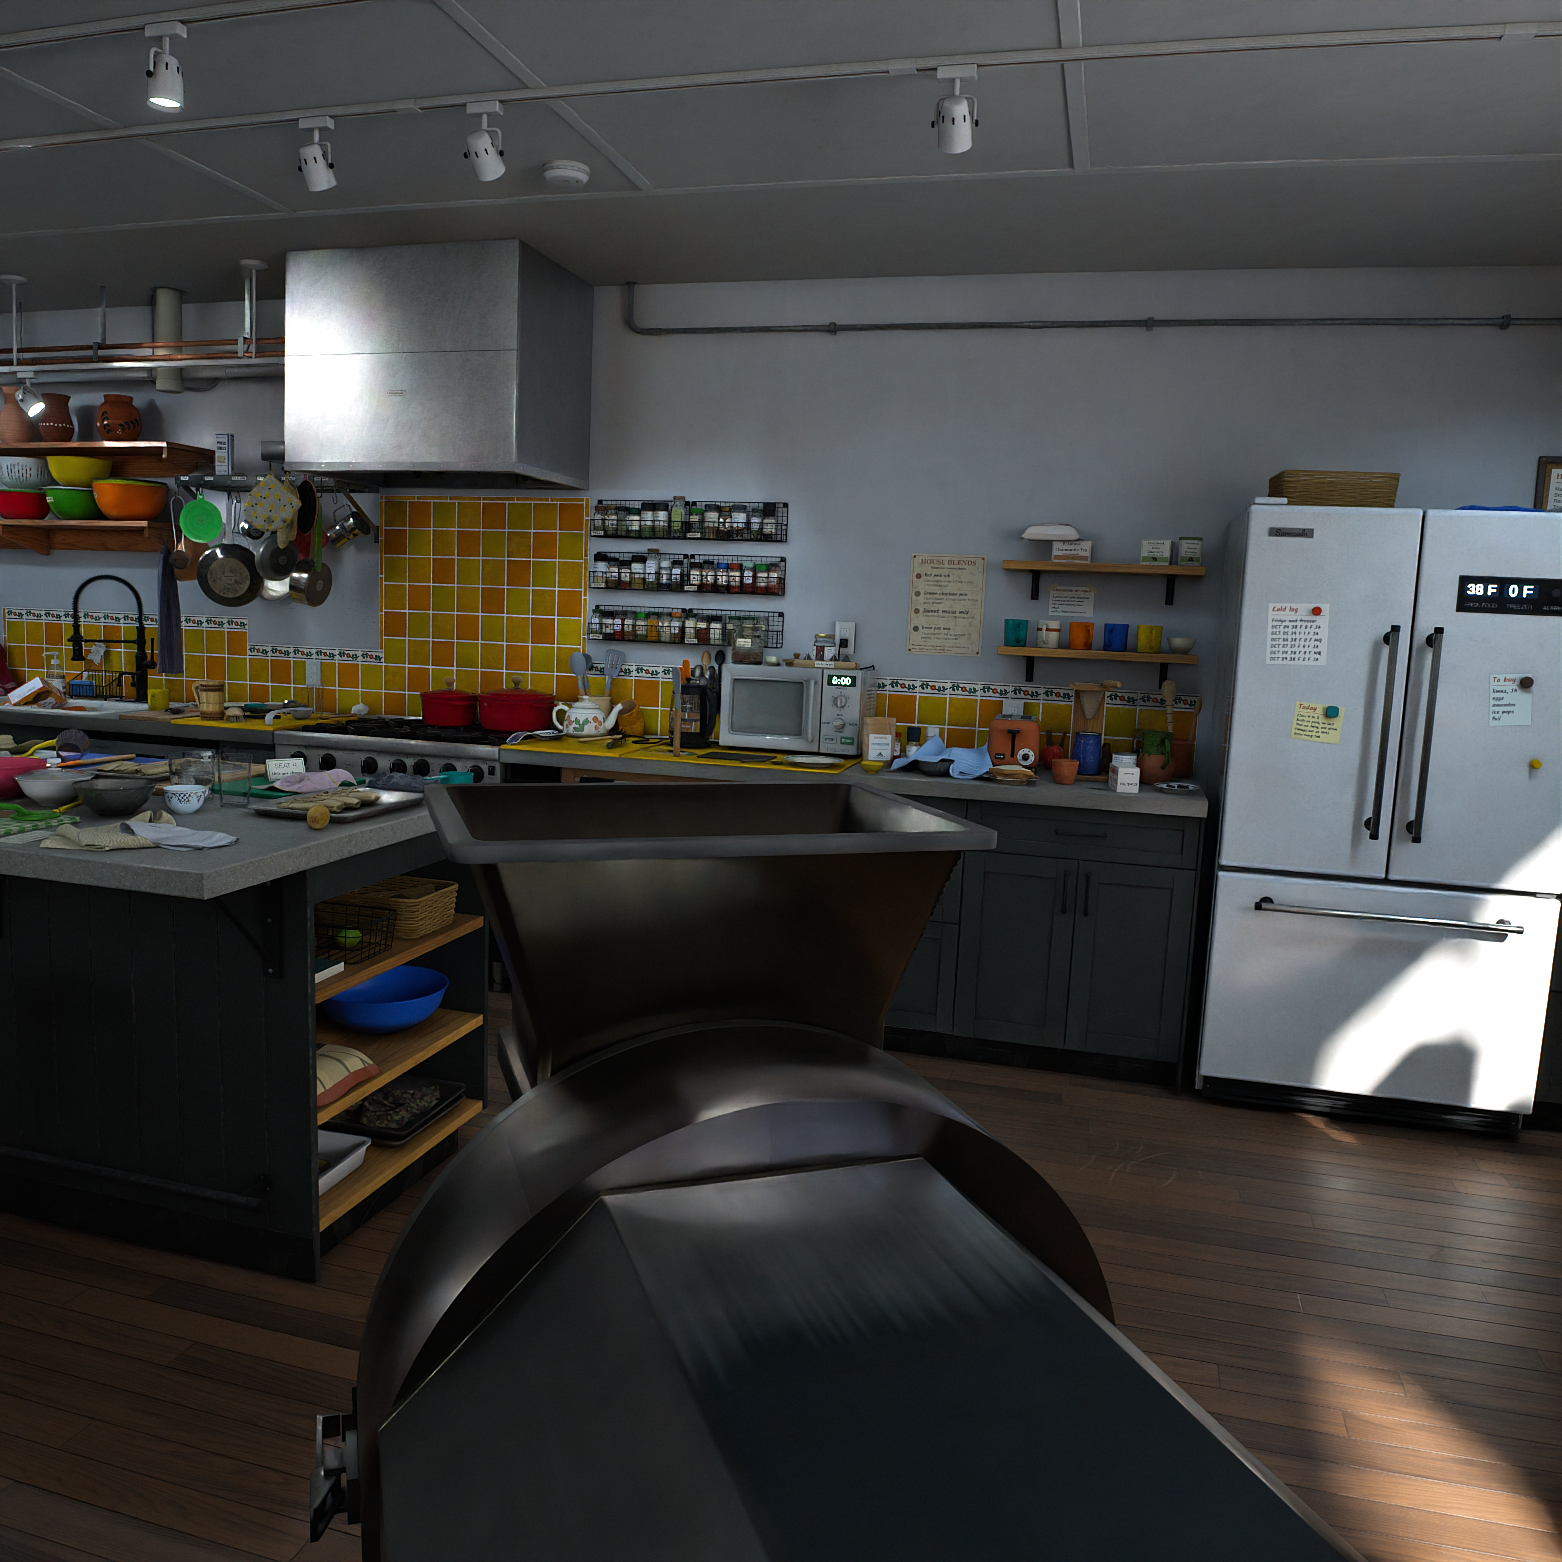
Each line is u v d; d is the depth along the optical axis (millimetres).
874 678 4440
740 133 3088
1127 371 4182
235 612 5240
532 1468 551
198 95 2944
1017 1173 793
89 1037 2612
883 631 4510
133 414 5082
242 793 2863
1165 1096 3751
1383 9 2300
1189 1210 3011
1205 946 3778
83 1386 2149
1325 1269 2745
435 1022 3089
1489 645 3303
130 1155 2620
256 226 4011
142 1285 2481
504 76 2795
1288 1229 2929
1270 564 3428
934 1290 607
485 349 4133
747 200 3599
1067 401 4246
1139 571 4035
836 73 2671
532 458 4276
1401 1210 3043
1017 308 4253
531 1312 650
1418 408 3957
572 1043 839
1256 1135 3479
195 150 3321
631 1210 676
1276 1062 3580
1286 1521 452
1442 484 3965
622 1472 509
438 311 4163
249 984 2482
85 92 2936
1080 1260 820
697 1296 593
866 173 3335
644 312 4608
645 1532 474
